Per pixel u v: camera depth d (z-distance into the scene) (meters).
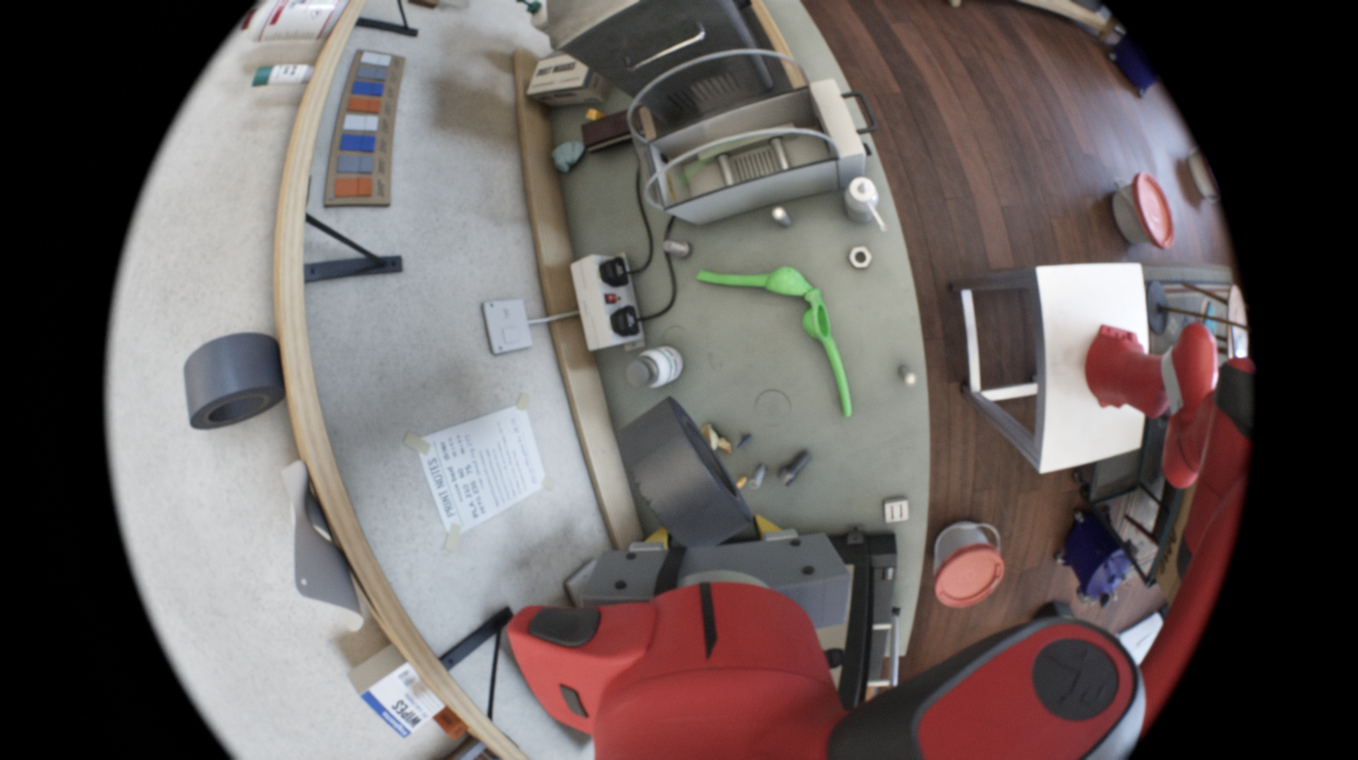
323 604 0.225
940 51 0.742
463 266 0.487
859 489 0.562
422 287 0.421
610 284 0.579
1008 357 1.022
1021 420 1.036
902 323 0.474
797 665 0.085
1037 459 0.538
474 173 0.495
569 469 0.656
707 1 0.203
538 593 0.535
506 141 0.556
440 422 0.438
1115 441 0.386
